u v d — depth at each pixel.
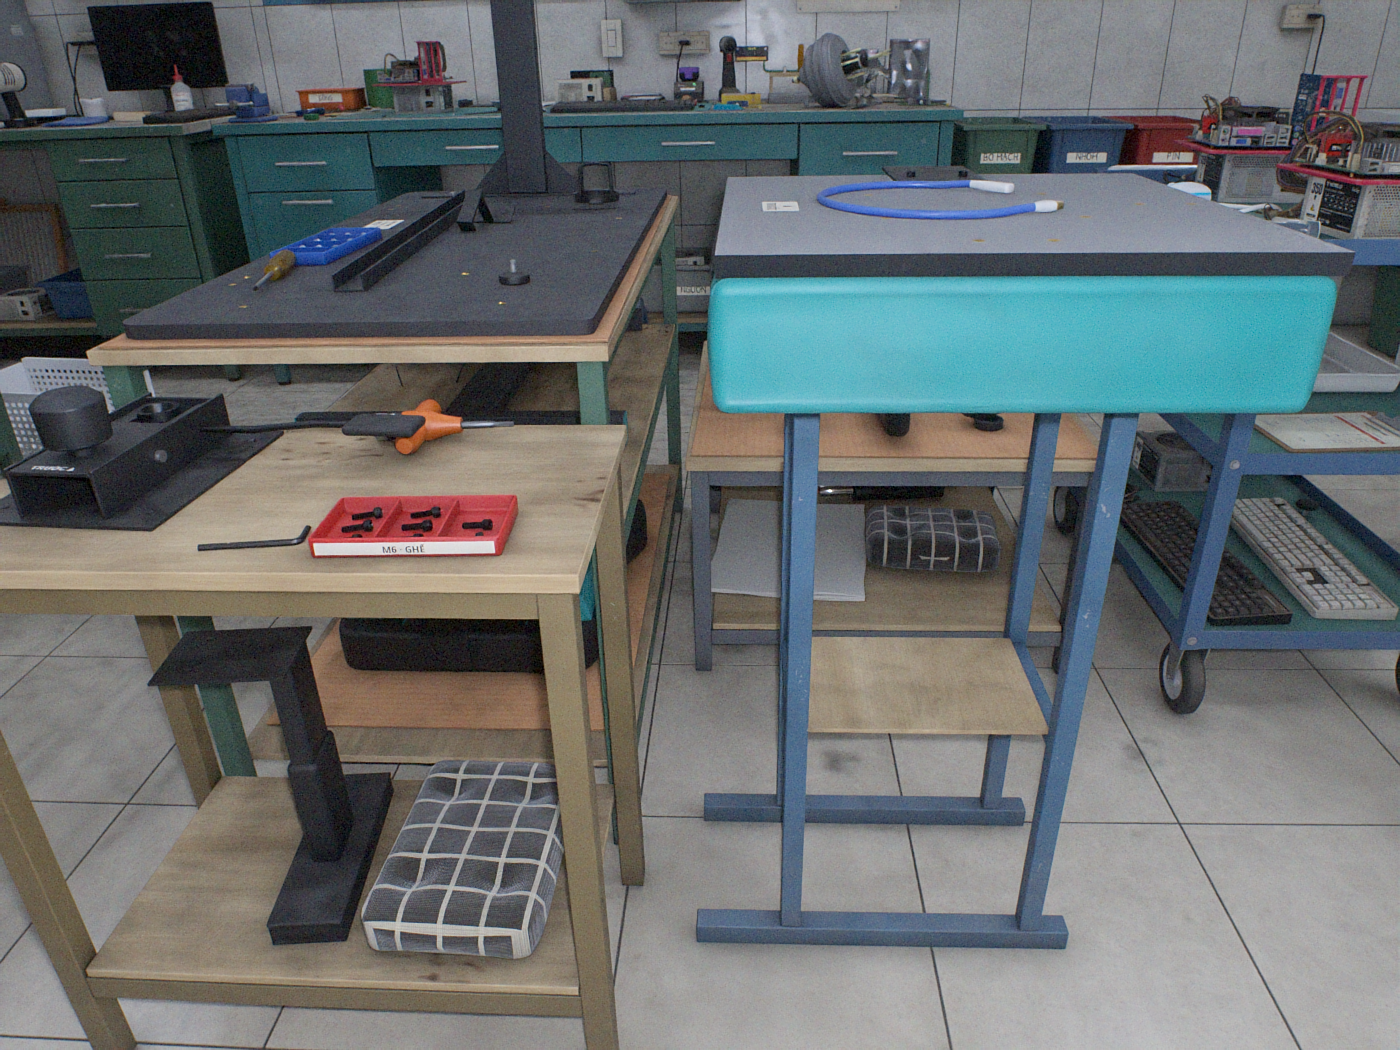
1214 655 1.810
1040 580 2.073
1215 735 1.603
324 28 3.530
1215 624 1.602
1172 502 1.969
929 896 1.316
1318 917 1.266
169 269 3.259
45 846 0.985
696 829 1.438
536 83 1.903
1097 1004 1.161
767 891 1.330
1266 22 3.381
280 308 1.169
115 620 1.997
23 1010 1.176
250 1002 1.047
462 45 3.537
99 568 0.801
